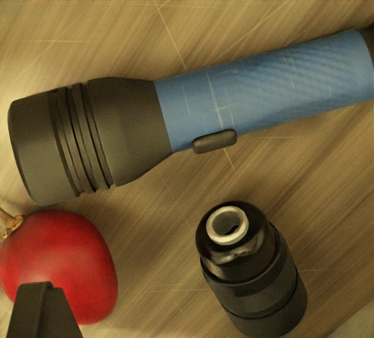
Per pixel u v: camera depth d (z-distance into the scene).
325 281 0.470
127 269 0.427
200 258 0.392
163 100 0.300
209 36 0.313
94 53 0.310
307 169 0.386
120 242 0.407
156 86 0.305
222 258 0.366
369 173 0.397
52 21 0.295
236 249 0.364
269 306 0.392
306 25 0.316
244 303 0.387
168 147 0.305
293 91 0.301
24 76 0.313
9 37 0.297
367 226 0.432
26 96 0.321
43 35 0.299
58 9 0.291
